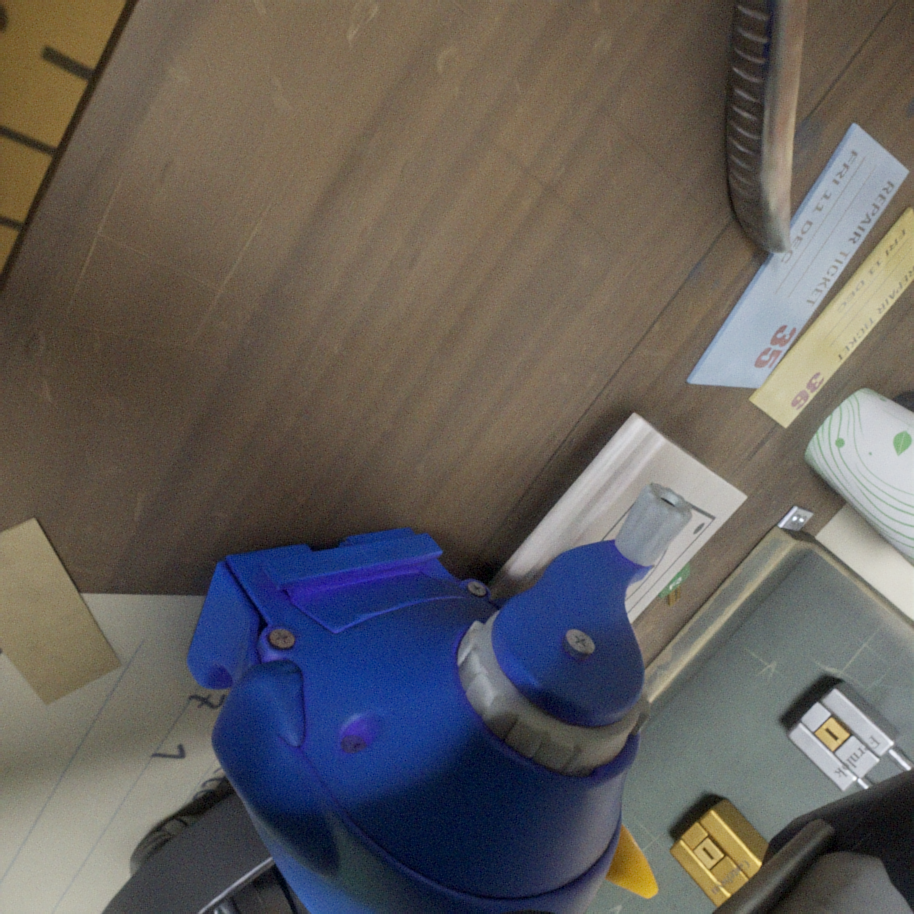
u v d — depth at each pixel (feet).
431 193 0.537
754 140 0.643
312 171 0.470
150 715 0.731
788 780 1.774
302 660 0.569
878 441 1.351
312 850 0.522
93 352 0.459
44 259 0.404
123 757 0.747
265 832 0.591
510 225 0.604
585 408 0.857
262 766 0.535
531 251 0.638
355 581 0.670
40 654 0.588
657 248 0.743
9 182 0.364
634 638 0.565
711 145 0.690
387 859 0.495
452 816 0.494
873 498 1.360
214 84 0.399
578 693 0.491
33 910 0.828
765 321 0.975
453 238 0.576
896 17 0.729
